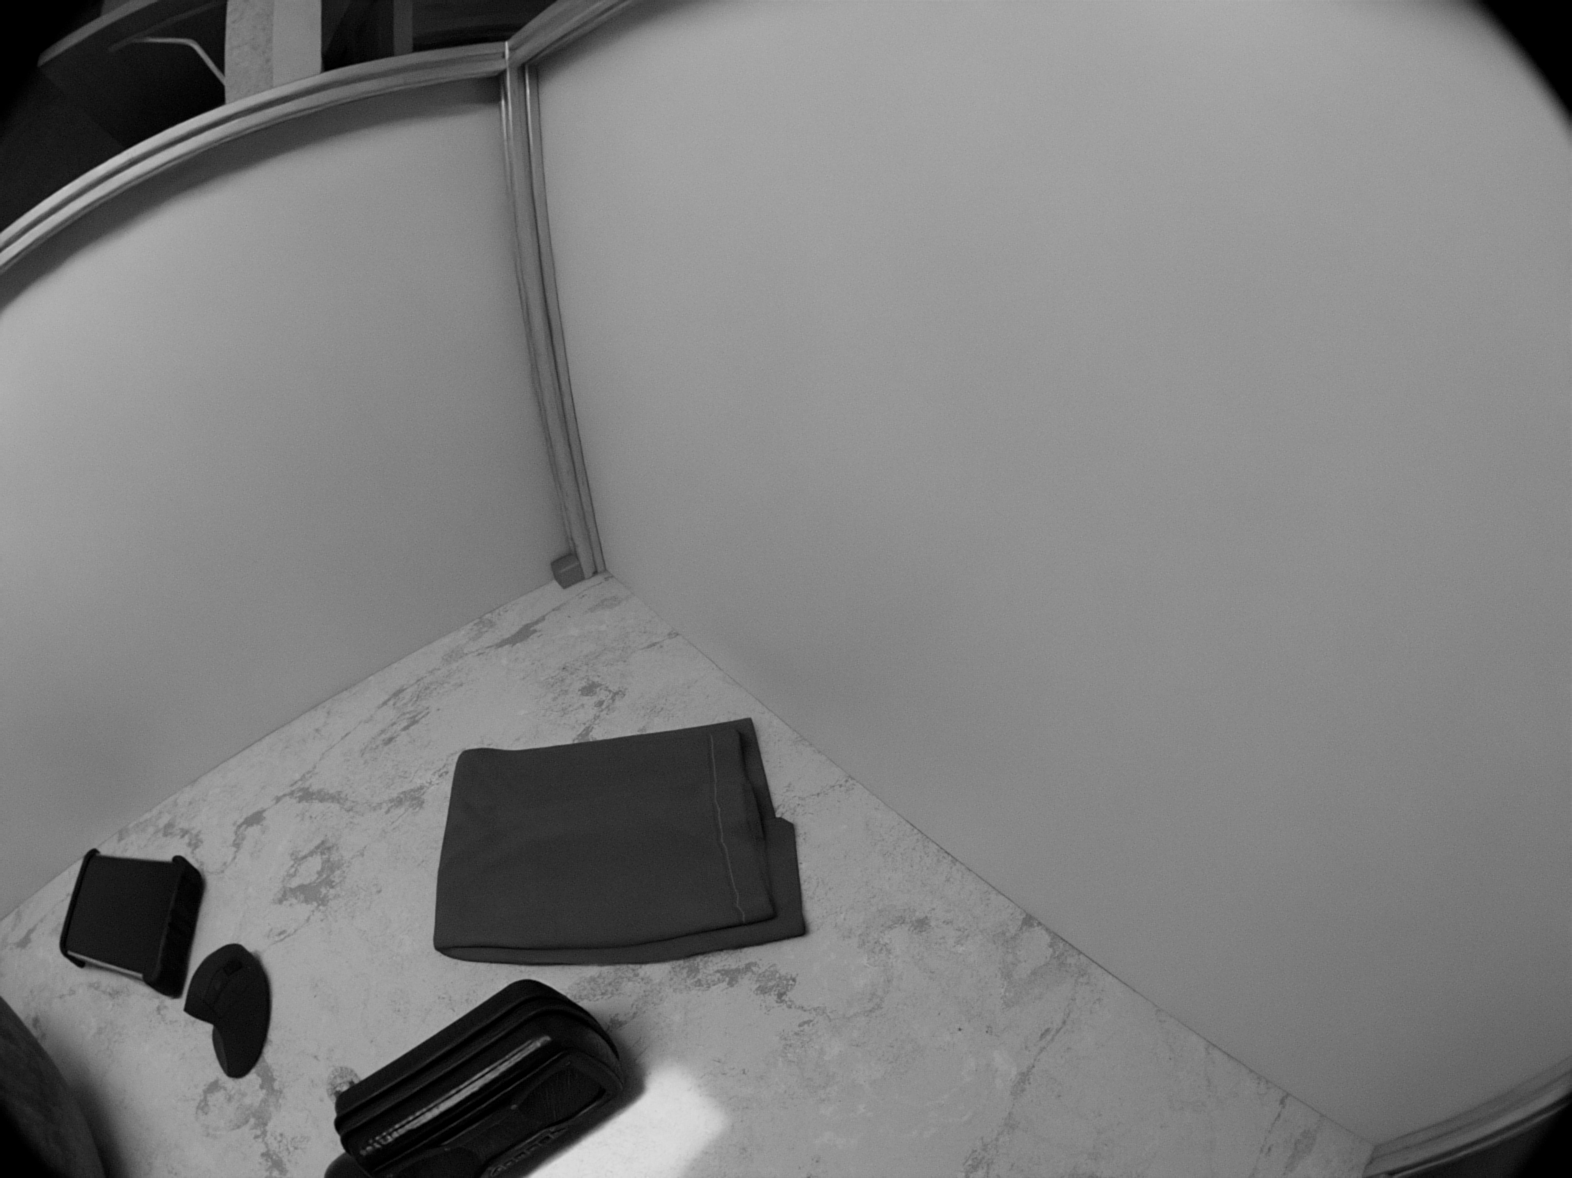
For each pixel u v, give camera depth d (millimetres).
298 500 447
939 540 313
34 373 178
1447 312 87
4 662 215
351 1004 311
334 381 424
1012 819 364
